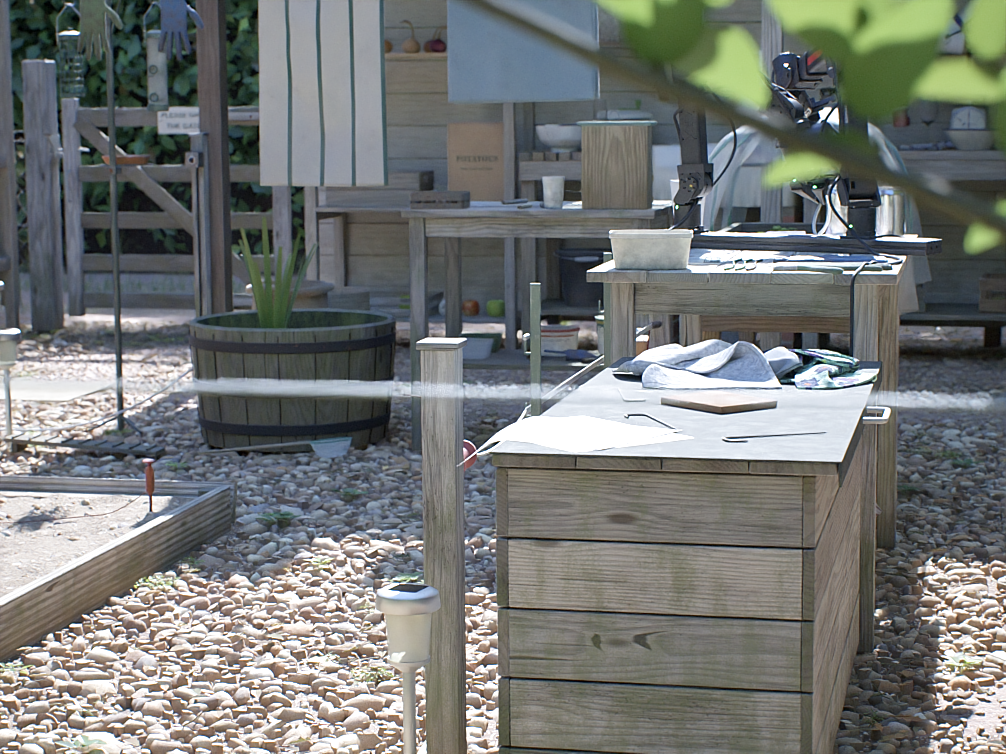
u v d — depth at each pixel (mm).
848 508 3724
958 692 3967
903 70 917
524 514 3092
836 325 5361
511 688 3129
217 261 8486
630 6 927
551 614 3103
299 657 4321
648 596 3067
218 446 6852
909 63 916
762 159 6551
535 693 3122
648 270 4241
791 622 3028
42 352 9600
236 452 6835
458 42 6323
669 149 8924
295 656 4316
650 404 3529
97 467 6614
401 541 5471
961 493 5953
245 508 5890
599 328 6882
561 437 3187
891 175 908
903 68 916
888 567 5074
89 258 10305
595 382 3807
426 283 6696
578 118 9589
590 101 9568
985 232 951
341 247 9853
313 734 3816
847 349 9351
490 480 6241
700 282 4183
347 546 5334
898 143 9299
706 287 4247
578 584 3087
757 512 3018
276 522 5705
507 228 6607
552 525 3085
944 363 8885
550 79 6283
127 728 3828
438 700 3434
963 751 3683
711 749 3075
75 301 10335
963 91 963
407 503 5941
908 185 906
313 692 4087
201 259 8440
